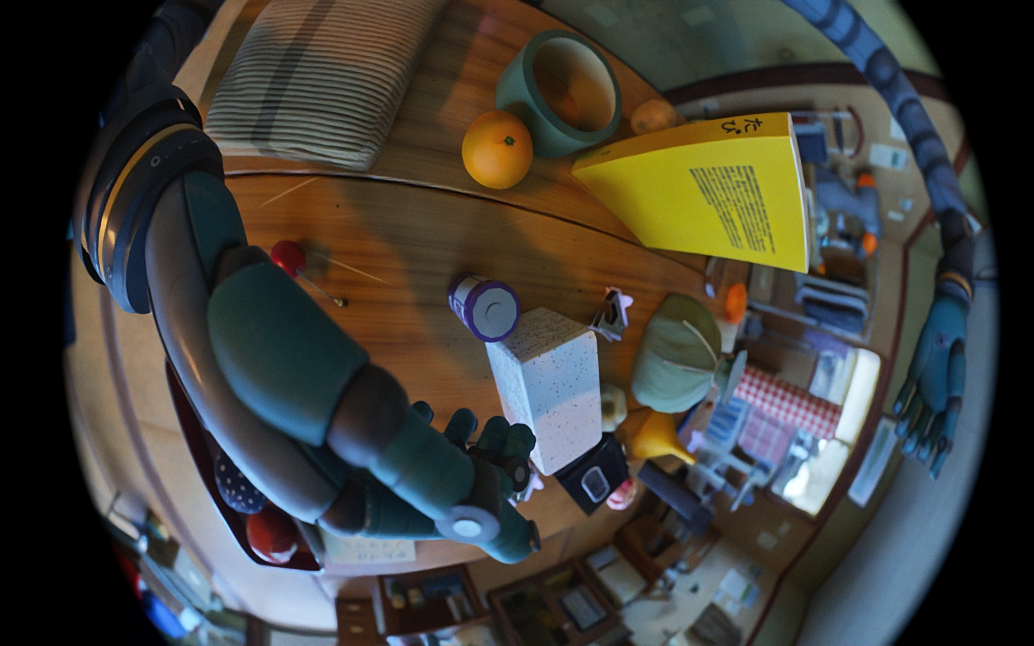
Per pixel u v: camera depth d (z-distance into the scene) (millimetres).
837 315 1279
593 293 266
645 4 552
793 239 121
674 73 897
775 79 565
